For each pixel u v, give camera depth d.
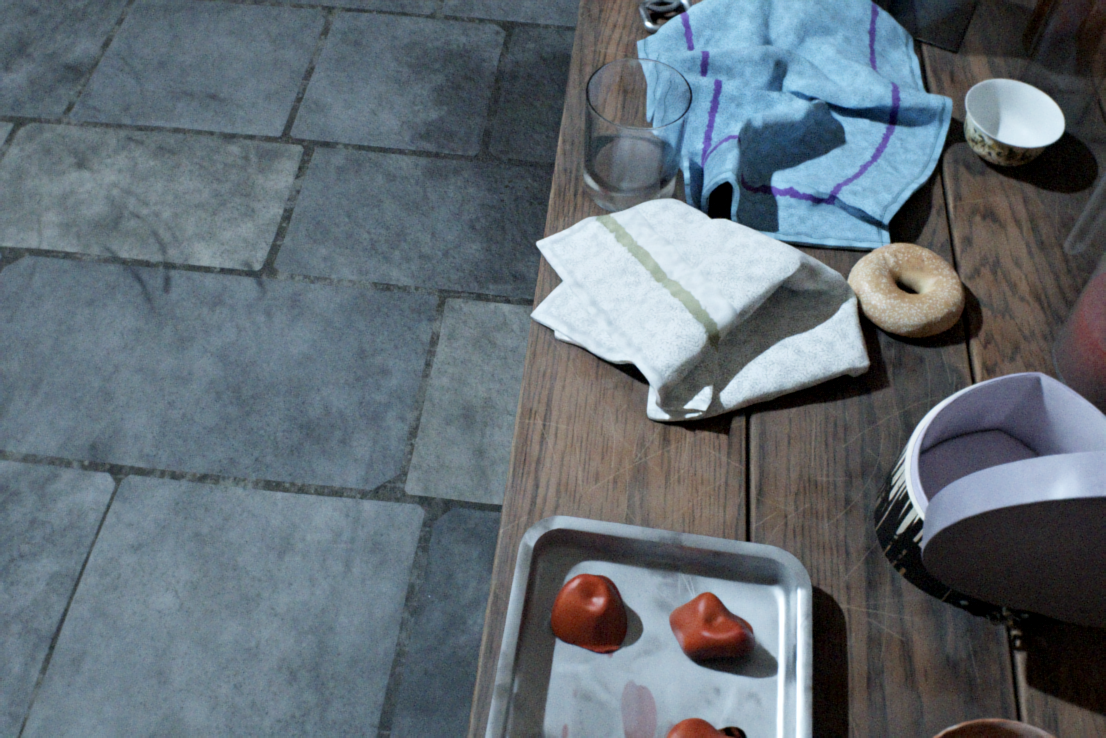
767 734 0.583
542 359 0.735
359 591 1.522
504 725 0.564
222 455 1.650
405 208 1.972
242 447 1.659
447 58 2.230
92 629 1.477
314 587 1.524
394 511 1.598
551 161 2.056
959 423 0.682
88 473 1.625
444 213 1.967
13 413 1.685
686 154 0.806
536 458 0.687
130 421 1.682
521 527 0.658
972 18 0.978
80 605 1.498
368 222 1.949
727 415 0.711
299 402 1.711
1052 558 0.507
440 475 1.637
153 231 1.922
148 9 2.311
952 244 0.815
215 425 1.682
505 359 1.772
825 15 0.908
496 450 1.666
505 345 1.789
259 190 1.989
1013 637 0.625
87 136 2.067
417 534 1.577
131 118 2.099
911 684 0.605
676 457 0.690
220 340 1.781
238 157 2.040
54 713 1.404
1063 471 0.469
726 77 0.876
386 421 1.693
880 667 0.611
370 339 1.790
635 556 0.641
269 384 1.731
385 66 2.210
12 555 1.539
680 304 0.703
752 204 0.819
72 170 2.011
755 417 0.711
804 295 0.749
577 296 0.753
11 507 1.585
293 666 1.455
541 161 2.056
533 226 1.953
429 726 1.412
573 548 0.644
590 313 0.745
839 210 0.814
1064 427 0.661
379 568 1.543
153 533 1.568
